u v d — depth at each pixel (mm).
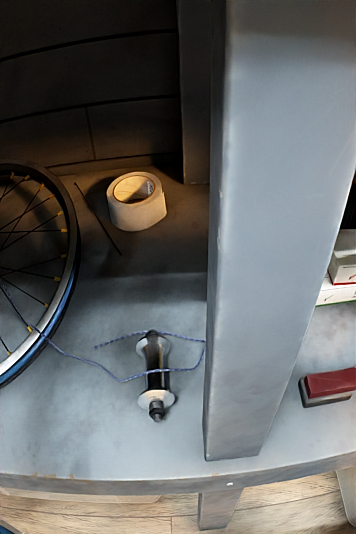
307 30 98
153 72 628
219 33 113
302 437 354
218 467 341
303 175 134
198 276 526
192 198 663
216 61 126
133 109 674
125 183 643
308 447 345
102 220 633
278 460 340
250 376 231
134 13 554
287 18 96
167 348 421
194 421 378
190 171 674
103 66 614
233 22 97
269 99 114
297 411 375
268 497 694
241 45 102
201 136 627
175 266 543
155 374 382
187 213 632
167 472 341
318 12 94
